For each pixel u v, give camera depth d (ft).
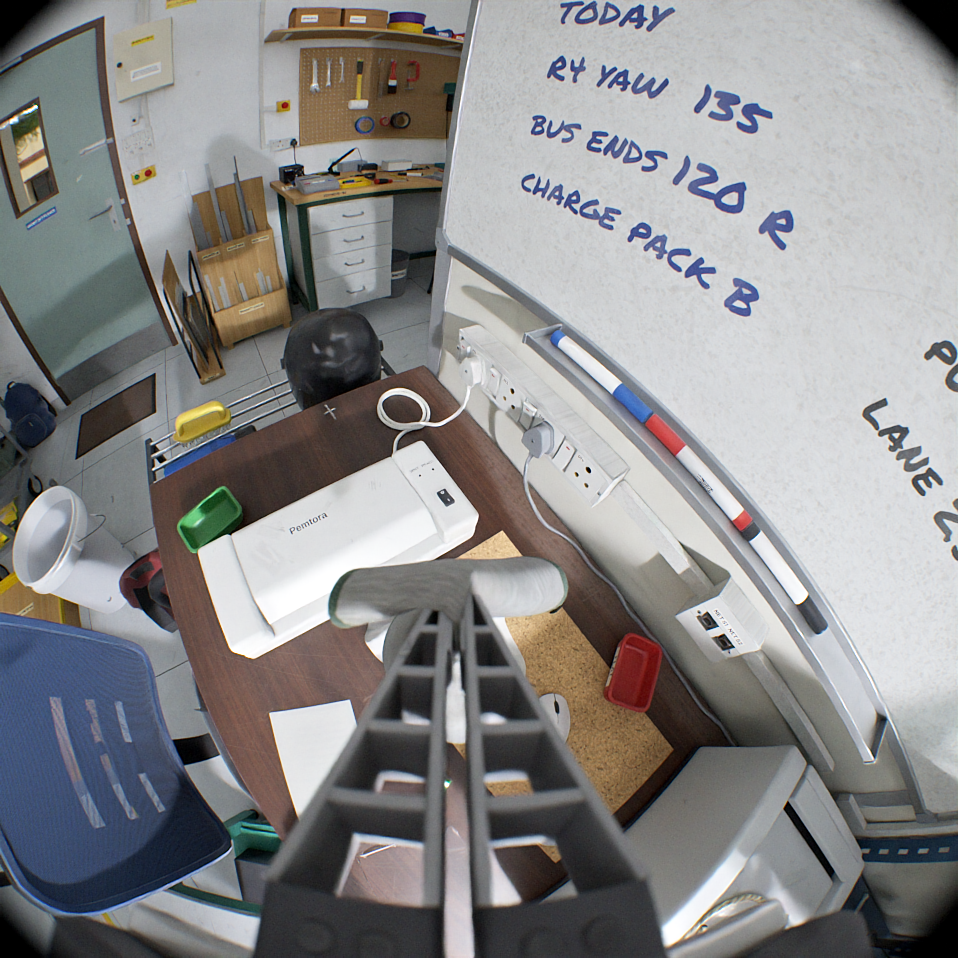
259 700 1.177
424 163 5.913
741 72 0.319
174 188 3.416
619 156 0.734
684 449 0.968
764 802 0.641
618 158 0.740
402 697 0.206
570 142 0.814
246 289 5.444
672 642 1.547
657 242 0.815
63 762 0.583
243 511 1.627
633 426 1.051
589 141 0.766
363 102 3.960
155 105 2.004
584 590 1.689
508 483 1.967
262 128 3.540
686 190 0.656
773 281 0.609
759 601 1.046
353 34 2.607
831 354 0.562
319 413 2.041
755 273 0.638
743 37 0.236
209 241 4.554
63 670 0.894
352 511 1.477
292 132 3.943
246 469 1.758
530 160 0.967
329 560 1.344
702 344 0.869
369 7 2.358
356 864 0.862
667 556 1.315
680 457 0.978
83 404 4.505
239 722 1.102
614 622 1.614
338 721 1.202
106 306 3.960
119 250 3.469
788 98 0.286
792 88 0.259
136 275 4.052
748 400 0.820
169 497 1.575
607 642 1.554
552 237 1.100
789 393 0.705
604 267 1.007
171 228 3.932
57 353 3.626
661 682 1.462
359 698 1.275
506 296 1.509
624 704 1.295
